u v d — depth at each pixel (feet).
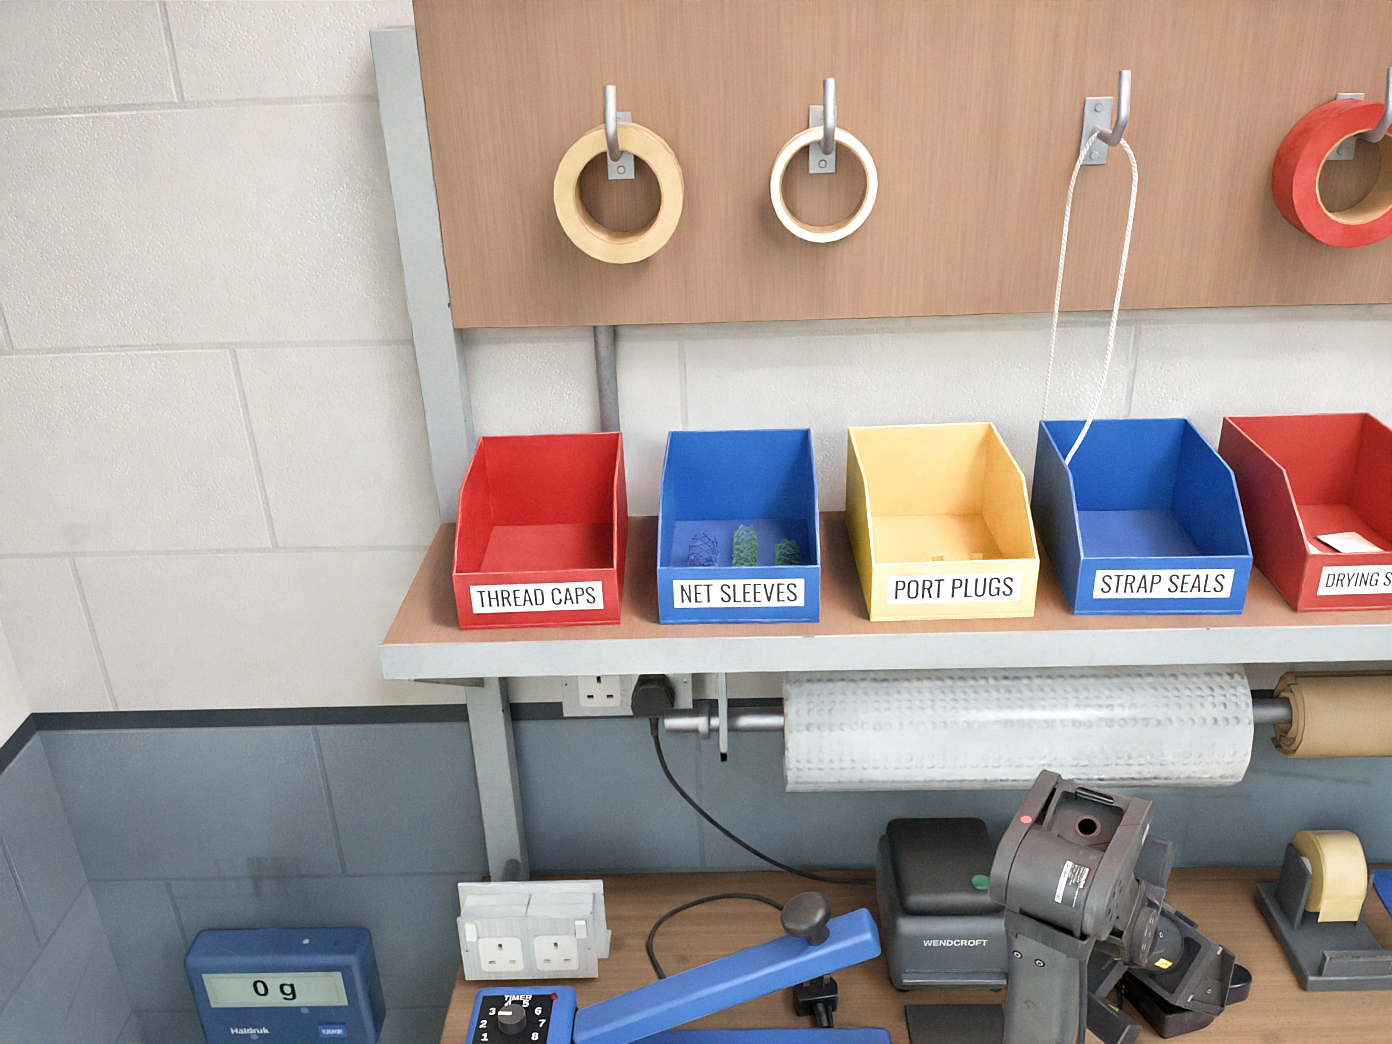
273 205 3.977
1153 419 4.049
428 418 4.136
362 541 4.527
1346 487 4.161
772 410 4.275
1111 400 4.248
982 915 4.451
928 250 3.869
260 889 5.298
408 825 5.132
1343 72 3.614
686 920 4.952
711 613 3.604
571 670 3.573
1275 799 5.019
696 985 3.899
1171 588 3.546
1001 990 4.587
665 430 4.313
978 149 3.730
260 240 4.029
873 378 4.218
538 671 3.576
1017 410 4.267
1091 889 3.028
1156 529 4.065
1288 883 4.755
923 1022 4.449
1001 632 3.501
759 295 3.938
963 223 3.830
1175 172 3.754
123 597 4.647
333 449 4.362
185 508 4.475
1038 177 3.765
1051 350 3.968
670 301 3.950
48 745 4.963
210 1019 5.231
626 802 5.067
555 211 3.826
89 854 5.219
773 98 3.669
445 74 3.648
